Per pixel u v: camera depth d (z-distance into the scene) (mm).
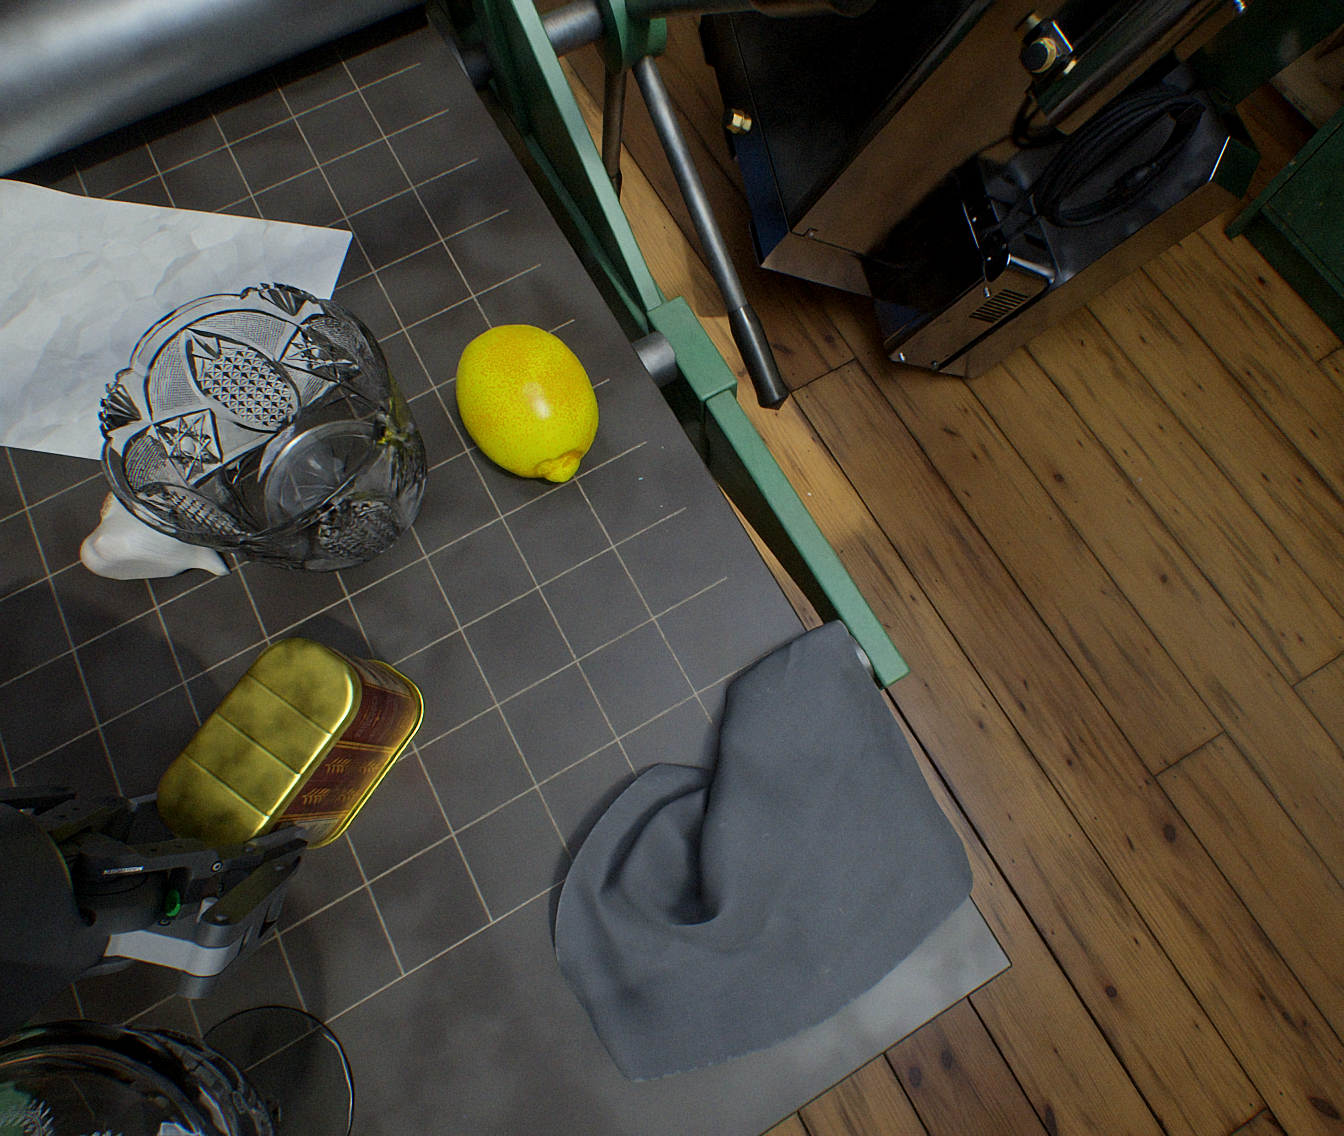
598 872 391
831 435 1406
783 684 405
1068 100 895
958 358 1338
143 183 521
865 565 1335
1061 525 1353
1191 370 1438
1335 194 1307
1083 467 1385
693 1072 369
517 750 412
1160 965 1154
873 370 1443
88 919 232
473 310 491
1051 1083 1111
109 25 456
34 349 484
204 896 298
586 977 361
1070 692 1270
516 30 491
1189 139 985
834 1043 372
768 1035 371
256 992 380
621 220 524
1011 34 881
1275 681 1273
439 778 409
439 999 379
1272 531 1347
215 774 329
